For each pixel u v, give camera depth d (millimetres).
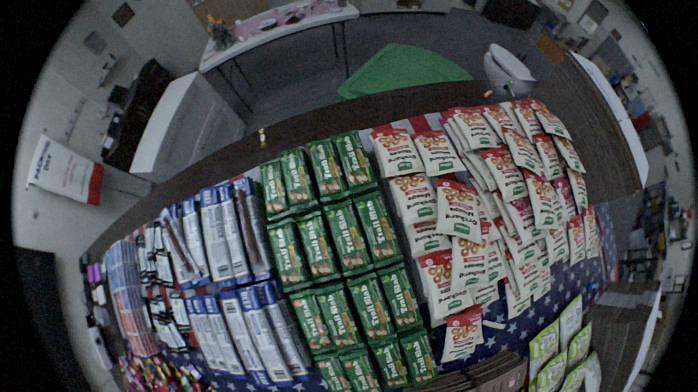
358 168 374
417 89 527
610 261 362
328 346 327
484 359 362
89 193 605
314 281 359
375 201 363
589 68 199
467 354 371
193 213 418
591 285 346
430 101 516
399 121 503
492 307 393
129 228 483
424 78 647
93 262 459
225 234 384
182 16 1041
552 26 1973
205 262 395
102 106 703
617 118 162
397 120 504
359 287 333
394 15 1933
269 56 1807
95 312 358
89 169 607
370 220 354
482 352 368
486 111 419
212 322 361
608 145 224
